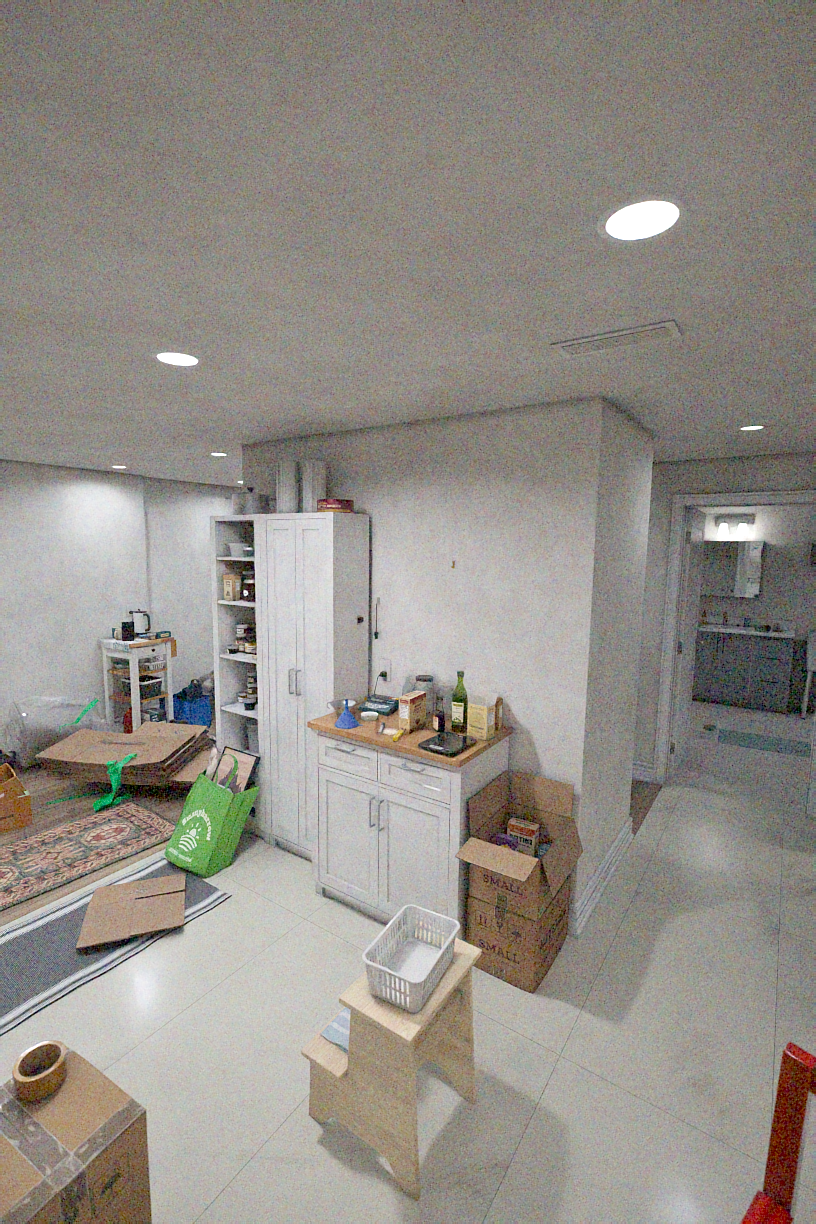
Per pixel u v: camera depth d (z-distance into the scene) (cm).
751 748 493.7
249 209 102.2
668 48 68.1
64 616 467.7
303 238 111.7
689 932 256.1
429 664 285.3
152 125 81.8
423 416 265.2
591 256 117.2
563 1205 149.1
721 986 224.6
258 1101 176.1
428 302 140.5
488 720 243.1
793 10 63.0
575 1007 213.6
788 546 620.3
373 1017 148.4
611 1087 182.0
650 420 267.5
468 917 232.6
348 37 67.2
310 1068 169.4
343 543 279.0
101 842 325.5
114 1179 106.2
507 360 183.7
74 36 67.4
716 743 505.4
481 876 227.1
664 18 64.2
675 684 415.7
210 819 304.4
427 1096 178.4
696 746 497.1
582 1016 209.5
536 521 246.0
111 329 160.9
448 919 171.3
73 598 472.4
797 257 116.5
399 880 247.1
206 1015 207.9
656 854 321.1
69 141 85.2
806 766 454.1
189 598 574.2
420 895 241.2
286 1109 173.7
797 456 351.0
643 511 301.1
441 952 157.2
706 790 406.9
